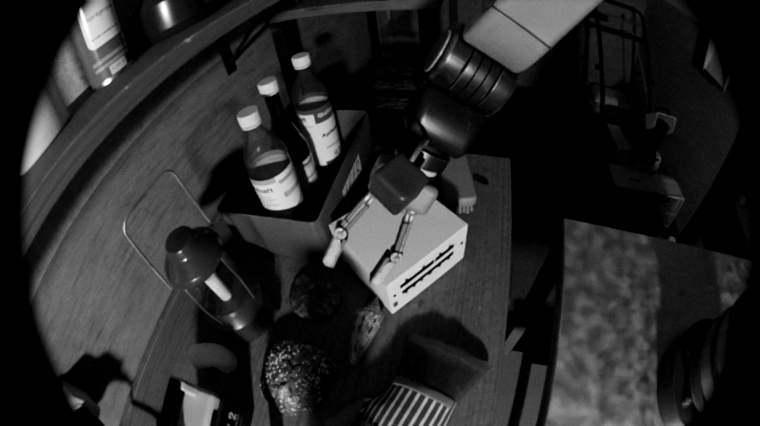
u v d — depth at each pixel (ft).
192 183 1.684
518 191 5.811
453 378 1.283
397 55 7.711
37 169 0.449
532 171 6.110
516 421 2.655
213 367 1.486
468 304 1.626
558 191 5.716
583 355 1.264
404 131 0.885
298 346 1.456
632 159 4.878
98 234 1.057
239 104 1.984
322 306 1.650
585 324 1.362
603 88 5.411
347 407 1.257
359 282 1.775
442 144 0.794
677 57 4.272
